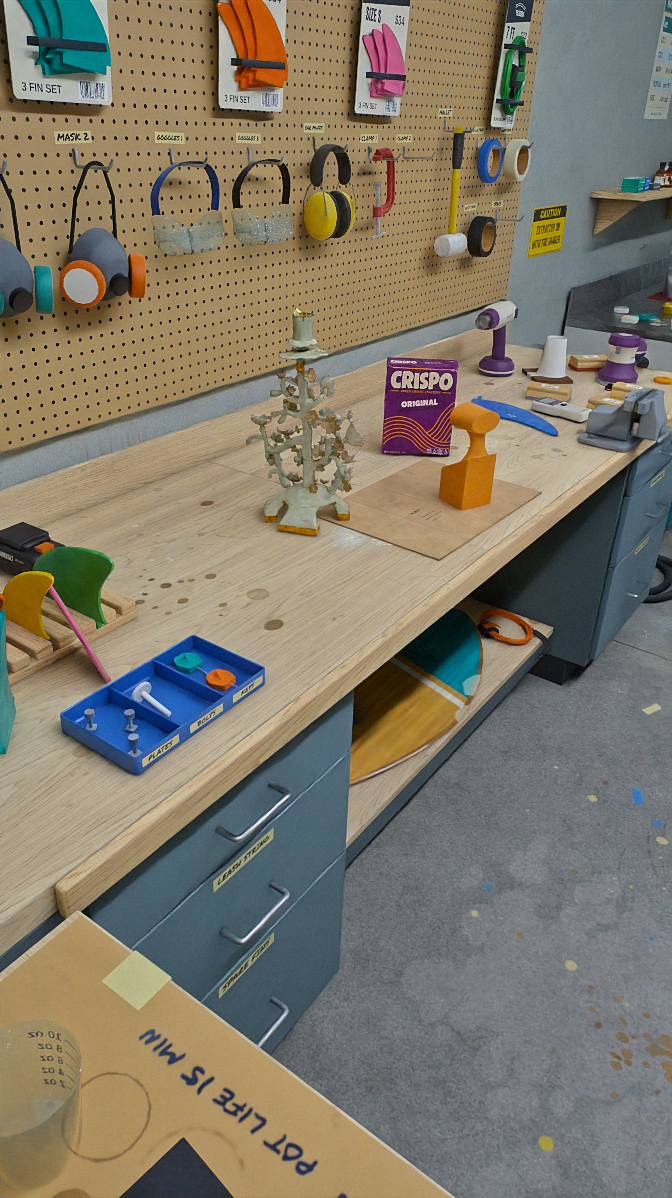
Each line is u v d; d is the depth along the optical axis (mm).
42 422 1525
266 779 1195
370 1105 1564
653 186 3381
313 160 1838
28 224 1385
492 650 2544
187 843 1080
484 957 1845
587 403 2404
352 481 1836
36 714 1099
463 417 1637
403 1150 1499
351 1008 1730
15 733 1065
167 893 1079
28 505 1551
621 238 3714
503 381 2580
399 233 2262
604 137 3224
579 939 1895
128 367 1647
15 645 1196
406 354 2477
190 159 1614
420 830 2166
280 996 1472
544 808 2251
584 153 3122
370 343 2358
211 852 1135
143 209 1561
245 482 1811
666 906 1983
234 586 1412
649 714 2626
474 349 2825
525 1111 1565
